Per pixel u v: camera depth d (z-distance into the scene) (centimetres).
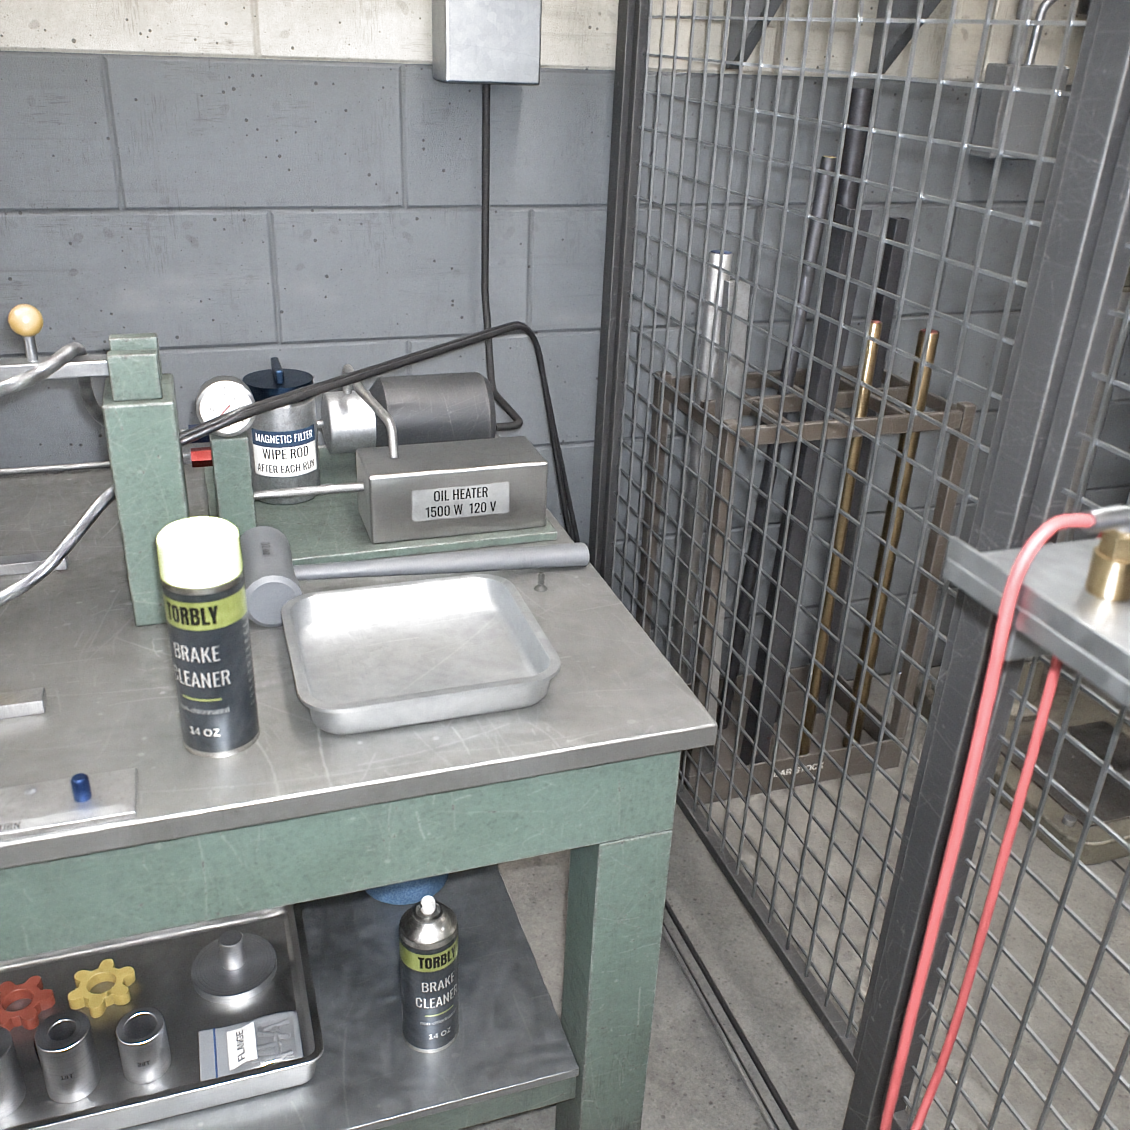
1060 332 86.9
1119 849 190.3
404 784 92.8
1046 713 83.1
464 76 153.4
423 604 116.8
